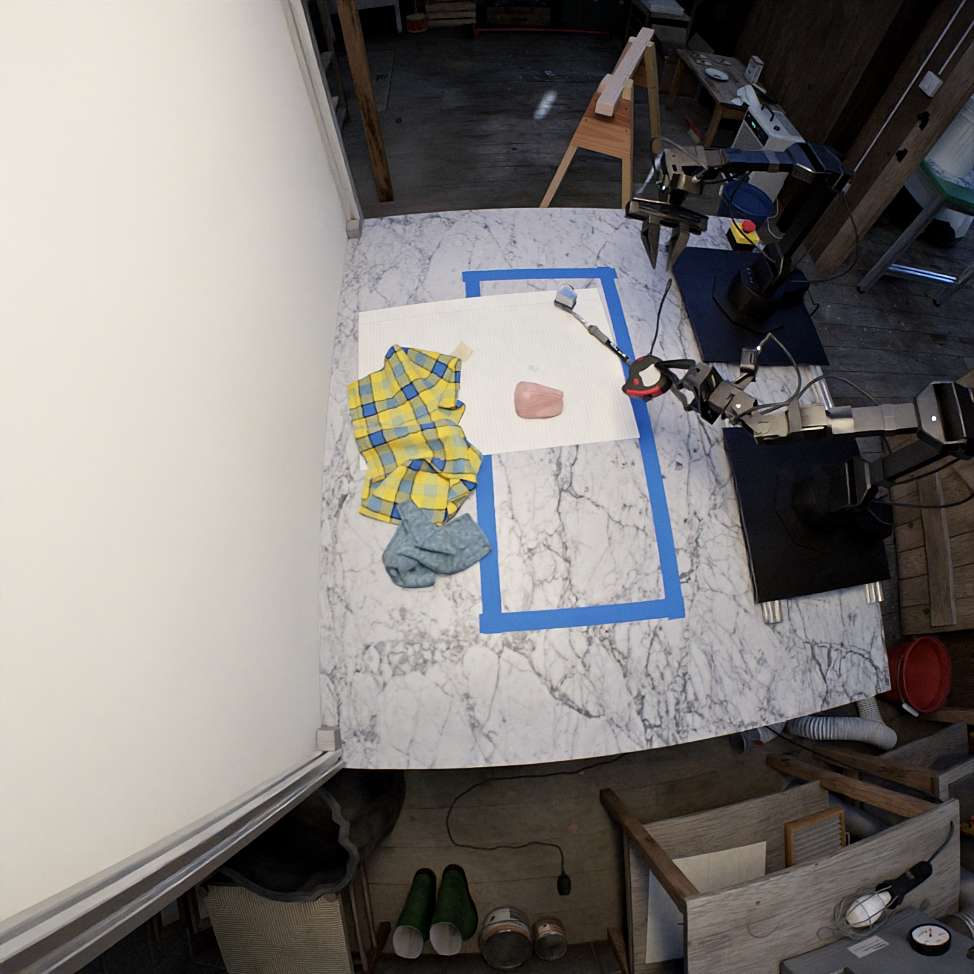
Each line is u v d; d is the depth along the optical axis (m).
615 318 1.077
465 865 1.294
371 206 2.216
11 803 0.188
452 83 2.676
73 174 0.264
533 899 1.249
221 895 0.881
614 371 1.029
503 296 1.098
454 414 0.991
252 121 0.571
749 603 0.861
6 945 0.131
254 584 0.615
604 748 0.782
